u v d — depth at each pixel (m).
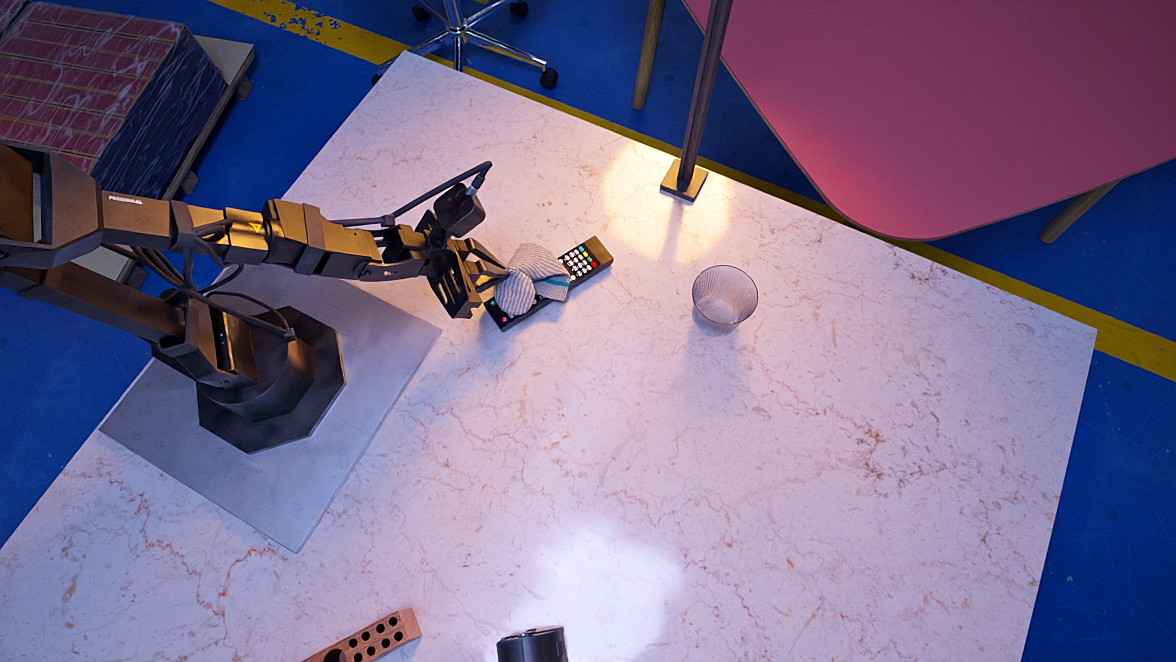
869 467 0.806
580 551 0.774
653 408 0.841
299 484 0.802
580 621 0.744
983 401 0.835
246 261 0.587
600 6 2.190
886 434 0.821
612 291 0.909
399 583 0.764
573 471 0.812
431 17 2.187
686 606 0.748
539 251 0.890
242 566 0.775
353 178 0.994
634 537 0.779
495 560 0.772
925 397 0.839
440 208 0.687
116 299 0.596
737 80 1.095
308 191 0.986
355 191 0.984
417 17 2.155
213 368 0.690
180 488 0.813
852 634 0.732
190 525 0.795
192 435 0.829
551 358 0.871
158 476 0.819
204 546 0.785
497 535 0.783
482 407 0.847
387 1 2.223
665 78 2.059
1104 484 1.537
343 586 0.764
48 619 0.754
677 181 0.965
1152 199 1.849
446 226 0.676
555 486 0.805
